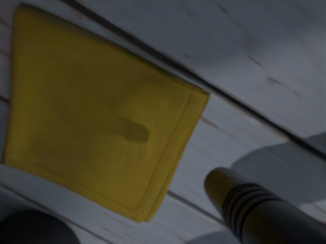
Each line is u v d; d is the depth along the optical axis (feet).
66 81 0.592
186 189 0.690
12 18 0.561
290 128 0.562
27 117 0.639
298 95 0.527
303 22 0.467
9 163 0.717
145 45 0.587
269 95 0.538
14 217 0.790
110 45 0.536
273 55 0.501
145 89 0.566
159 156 0.640
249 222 0.180
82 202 0.785
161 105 0.576
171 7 0.495
